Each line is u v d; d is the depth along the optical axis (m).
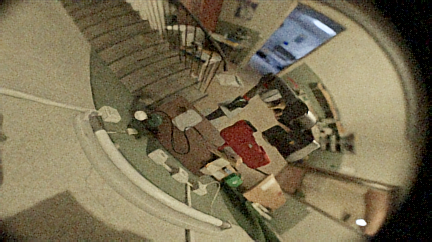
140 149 0.299
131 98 0.768
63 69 0.095
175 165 0.426
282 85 0.156
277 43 1.637
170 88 1.129
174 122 0.552
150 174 0.212
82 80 0.186
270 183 0.526
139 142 0.338
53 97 0.069
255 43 0.840
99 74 0.355
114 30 0.362
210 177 0.742
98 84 0.299
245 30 0.631
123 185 0.090
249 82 1.627
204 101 1.487
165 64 0.959
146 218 0.058
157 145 0.482
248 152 0.179
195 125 0.554
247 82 1.623
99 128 0.122
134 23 0.382
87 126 0.120
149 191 0.097
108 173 0.090
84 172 0.068
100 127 0.125
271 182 0.528
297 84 0.848
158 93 1.112
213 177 0.844
